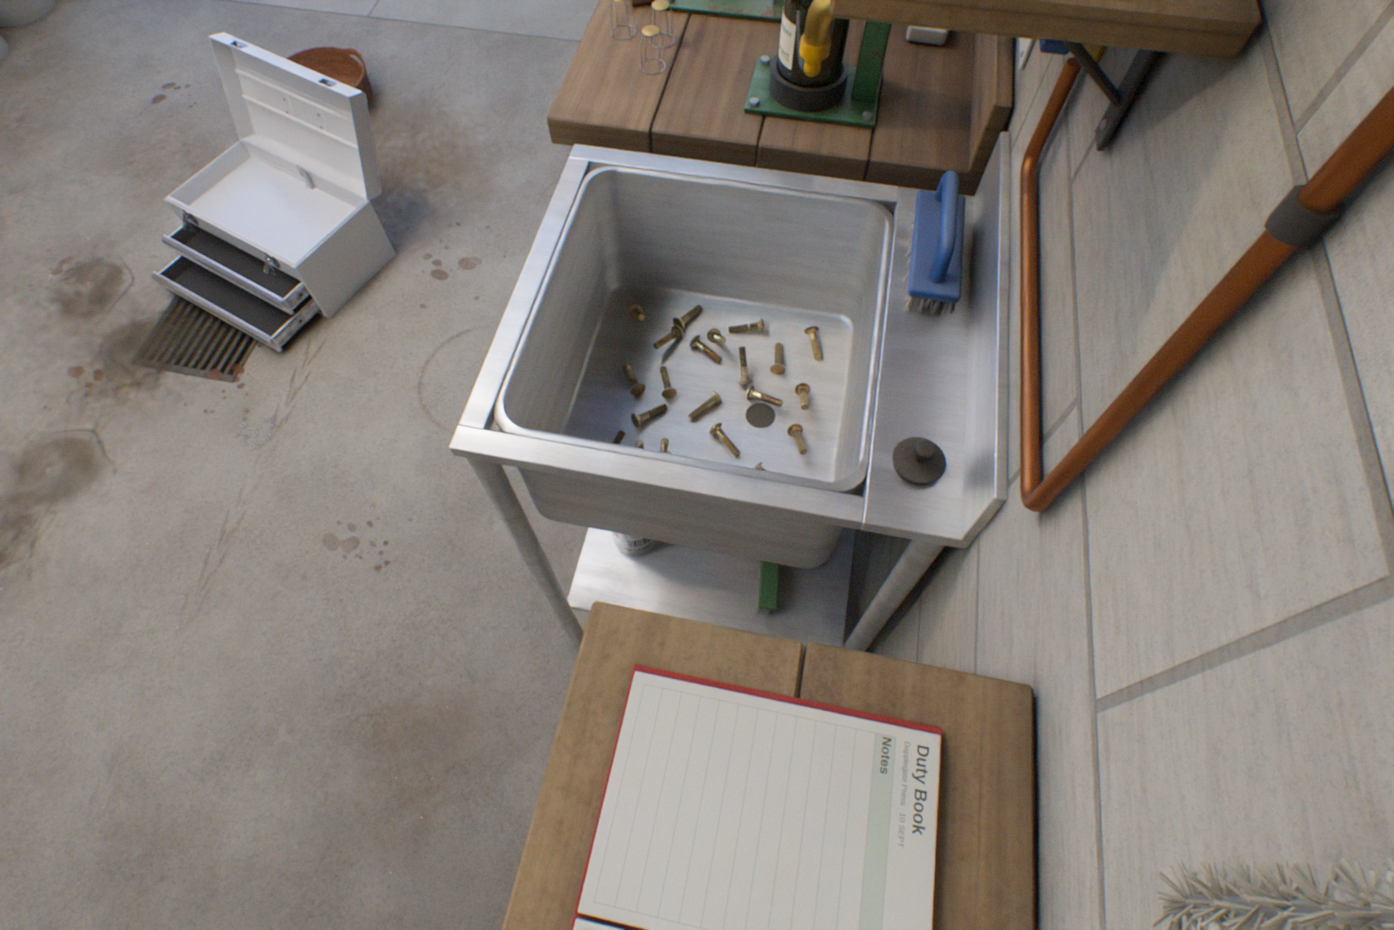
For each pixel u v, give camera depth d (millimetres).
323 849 1424
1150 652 398
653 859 471
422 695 1557
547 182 2278
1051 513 568
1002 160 885
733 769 496
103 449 1851
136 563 1706
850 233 1042
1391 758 244
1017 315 747
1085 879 423
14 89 2527
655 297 1216
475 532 1731
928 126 1035
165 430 1874
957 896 470
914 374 862
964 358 872
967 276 931
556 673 1575
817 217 1030
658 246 1142
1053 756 491
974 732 516
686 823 481
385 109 2451
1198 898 210
